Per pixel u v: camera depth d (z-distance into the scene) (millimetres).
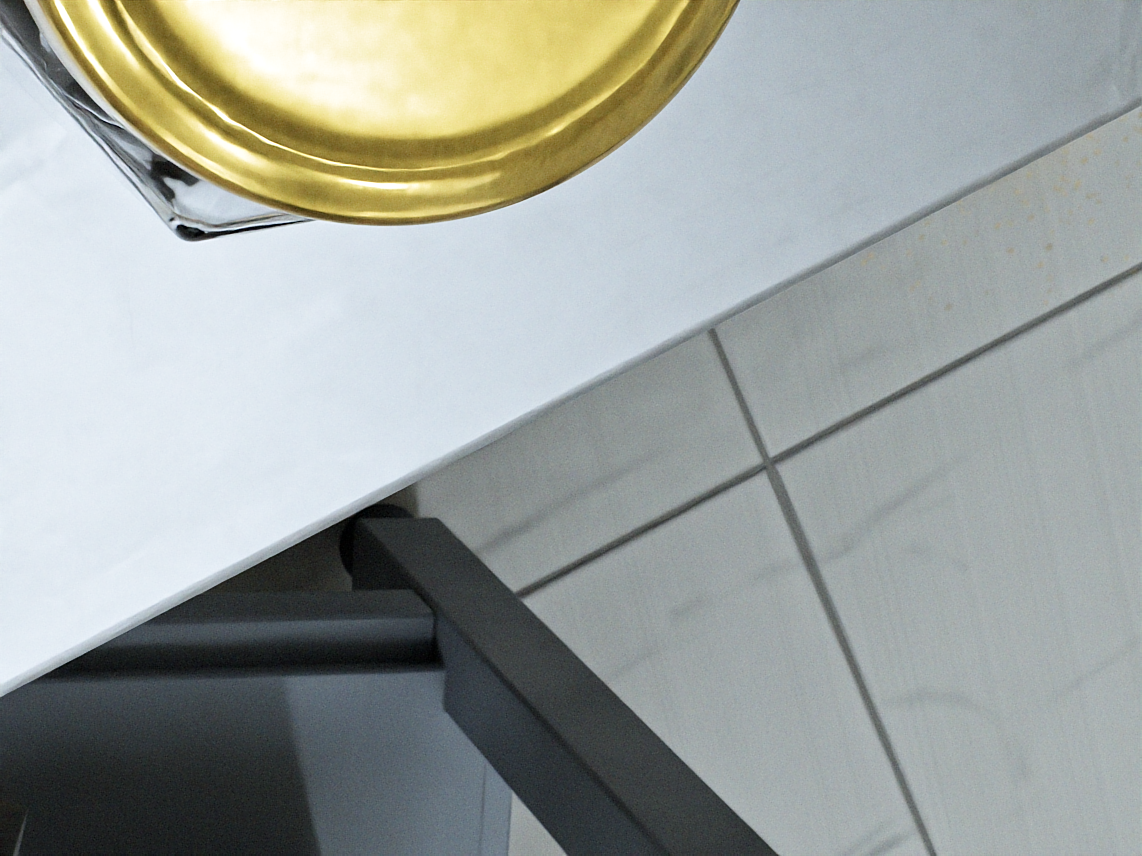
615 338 398
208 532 389
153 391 383
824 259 404
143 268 379
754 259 401
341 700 1105
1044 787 1372
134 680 1081
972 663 1347
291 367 387
